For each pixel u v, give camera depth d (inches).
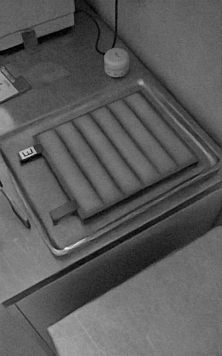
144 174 32.51
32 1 38.89
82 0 47.57
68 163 32.93
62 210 30.92
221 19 28.56
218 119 34.33
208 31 30.40
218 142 36.39
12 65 40.52
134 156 33.38
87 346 26.88
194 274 29.77
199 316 28.07
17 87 39.06
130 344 26.98
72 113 37.28
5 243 30.11
